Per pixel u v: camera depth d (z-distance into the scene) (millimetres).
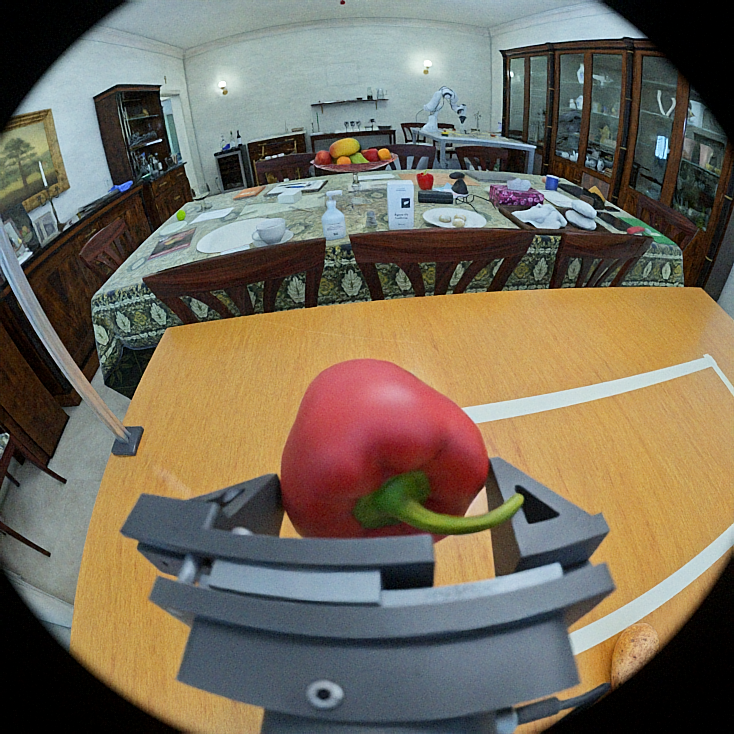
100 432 1400
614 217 1300
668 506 310
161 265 1078
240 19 2625
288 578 59
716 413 402
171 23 2000
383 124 4823
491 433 471
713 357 519
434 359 600
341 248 1002
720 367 490
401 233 720
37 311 284
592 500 359
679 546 256
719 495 281
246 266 725
